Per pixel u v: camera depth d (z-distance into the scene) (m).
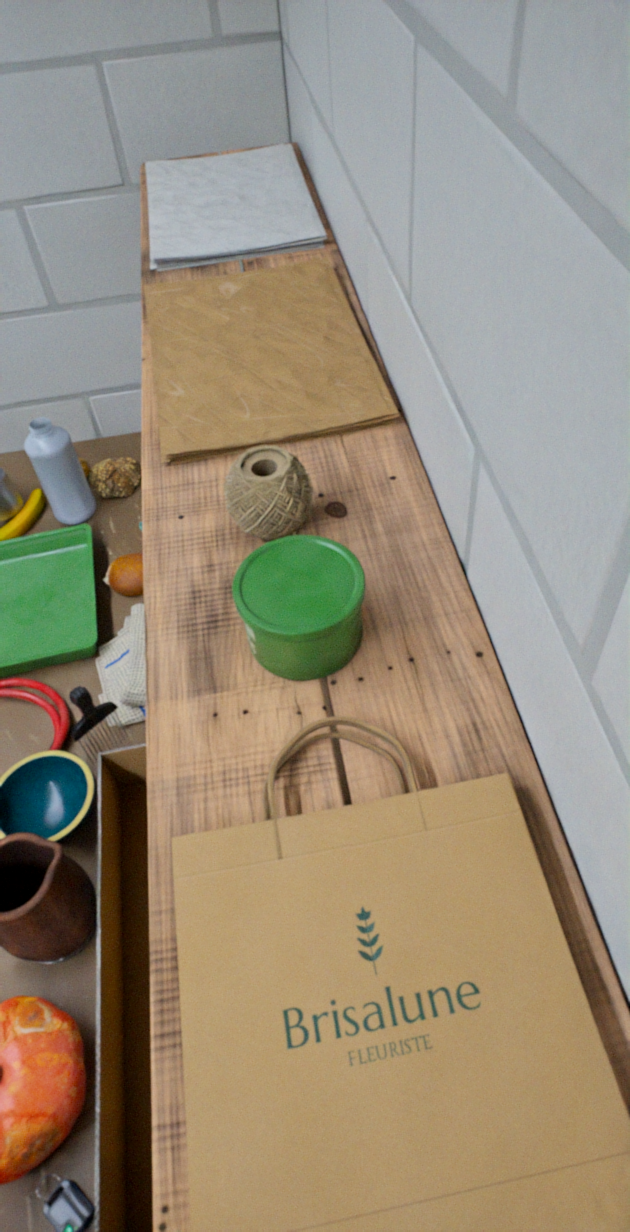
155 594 0.622
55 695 1.260
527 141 0.363
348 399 0.760
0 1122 0.806
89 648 1.298
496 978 0.408
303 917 0.435
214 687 0.561
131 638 1.305
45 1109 0.820
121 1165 0.839
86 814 1.067
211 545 0.654
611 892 0.417
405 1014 0.400
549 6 0.314
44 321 1.519
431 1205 0.348
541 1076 0.378
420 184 0.557
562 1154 0.357
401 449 0.722
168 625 0.600
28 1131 0.808
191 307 0.895
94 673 1.303
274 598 0.533
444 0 0.441
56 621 1.377
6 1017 0.877
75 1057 0.870
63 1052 0.861
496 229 0.420
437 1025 0.396
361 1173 0.357
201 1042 0.396
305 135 1.149
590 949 0.430
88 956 1.005
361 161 0.761
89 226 1.399
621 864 0.396
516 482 0.462
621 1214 0.341
